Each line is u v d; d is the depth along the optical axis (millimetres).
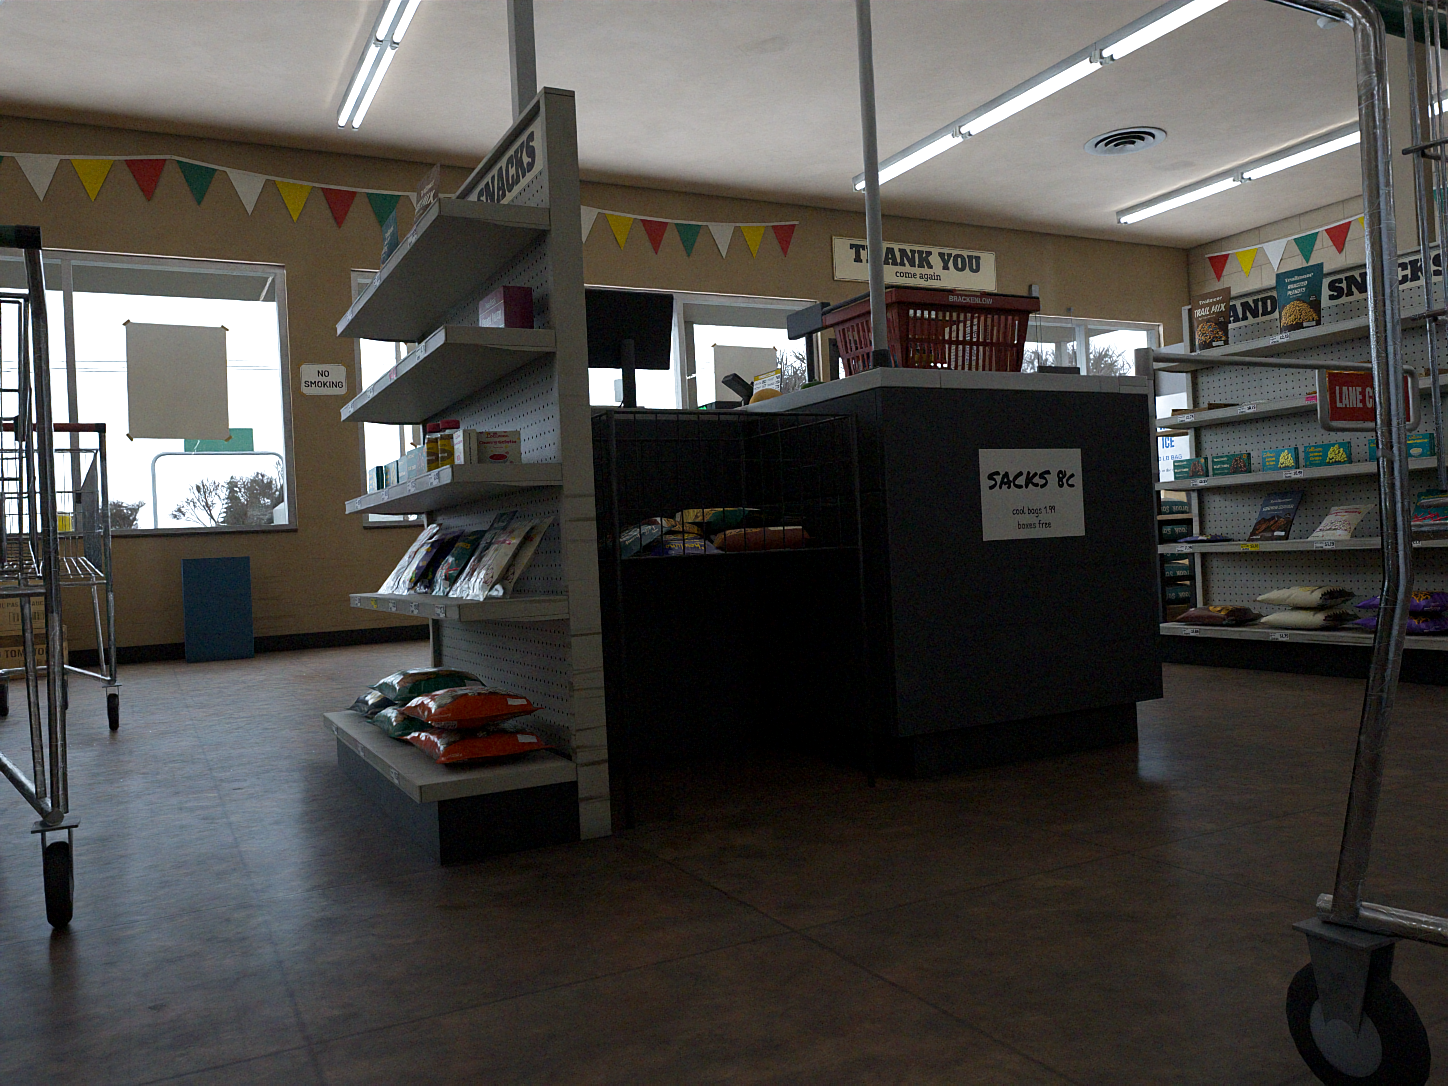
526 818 1978
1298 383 3985
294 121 6774
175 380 6942
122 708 4408
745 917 1560
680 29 5826
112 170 6723
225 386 7072
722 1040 1175
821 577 2577
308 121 6785
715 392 8675
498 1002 1305
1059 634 2550
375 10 5466
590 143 7381
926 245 9513
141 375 6856
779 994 1288
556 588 2136
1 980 1458
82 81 6086
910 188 8668
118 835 2244
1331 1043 988
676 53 6105
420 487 2146
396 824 2220
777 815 2138
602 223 8170
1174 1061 1080
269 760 3038
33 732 1790
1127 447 2665
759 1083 1077
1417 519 3507
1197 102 7191
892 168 7901
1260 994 1223
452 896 1726
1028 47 6250
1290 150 8144
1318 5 963
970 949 1398
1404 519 921
